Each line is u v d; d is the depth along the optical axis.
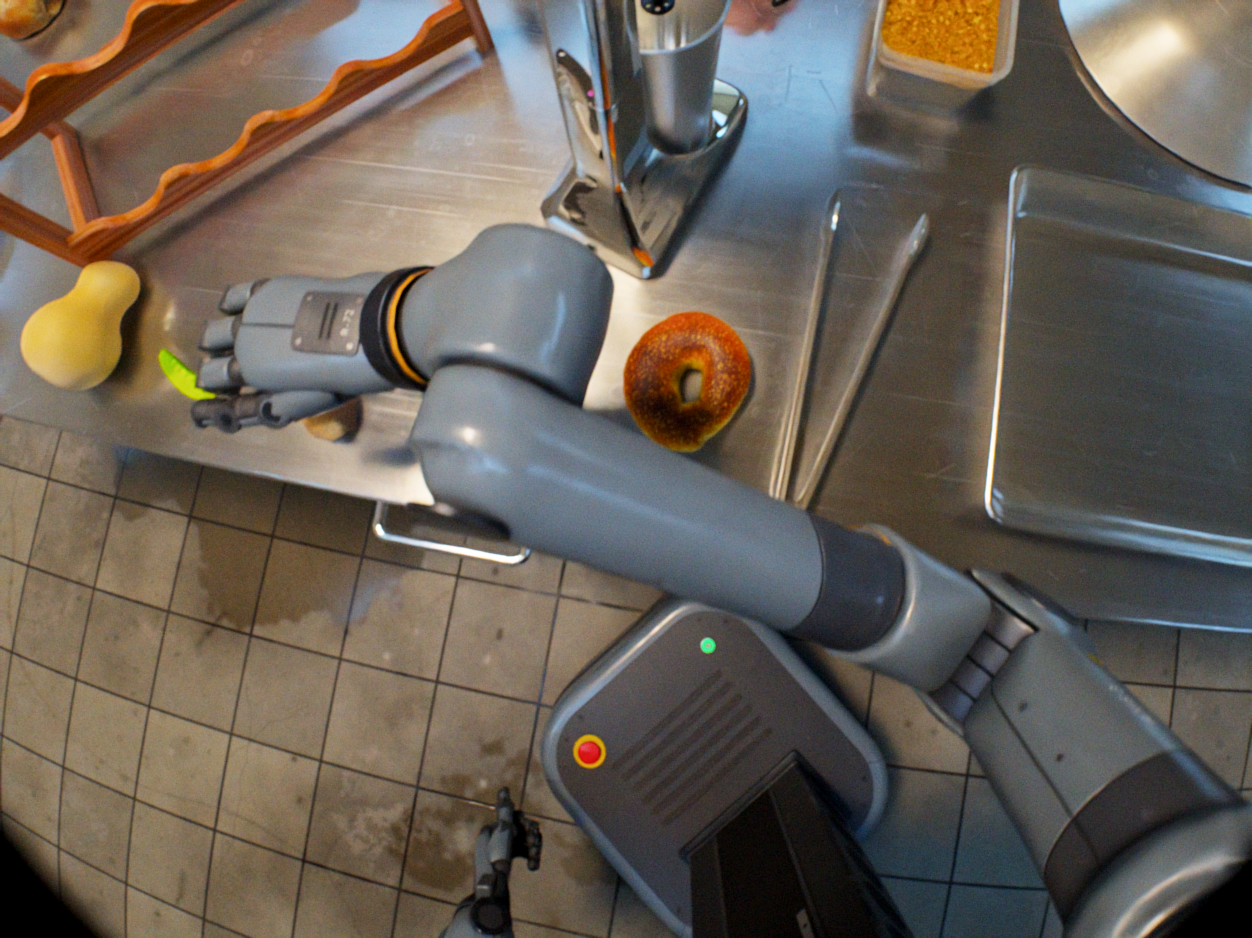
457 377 0.270
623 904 1.152
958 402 0.518
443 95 0.607
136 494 1.380
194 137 0.616
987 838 1.138
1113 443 0.502
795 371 0.531
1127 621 0.473
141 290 0.582
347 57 0.624
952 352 0.527
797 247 0.554
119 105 0.633
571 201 0.509
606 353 0.543
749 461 0.517
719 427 0.509
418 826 1.202
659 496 0.288
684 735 0.990
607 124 0.402
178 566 1.340
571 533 0.275
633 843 0.957
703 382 0.513
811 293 0.544
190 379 0.556
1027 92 0.575
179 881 1.190
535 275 0.281
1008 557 0.489
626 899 1.154
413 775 1.224
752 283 0.549
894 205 0.558
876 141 0.572
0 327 0.585
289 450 0.540
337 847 1.198
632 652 1.023
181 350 0.566
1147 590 0.476
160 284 0.582
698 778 0.973
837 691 1.218
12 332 0.582
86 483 1.393
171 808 1.226
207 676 1.285
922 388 0.522
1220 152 0.537
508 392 0.266
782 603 0.324
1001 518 0.453
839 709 0.990
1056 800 0.249
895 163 0.566
